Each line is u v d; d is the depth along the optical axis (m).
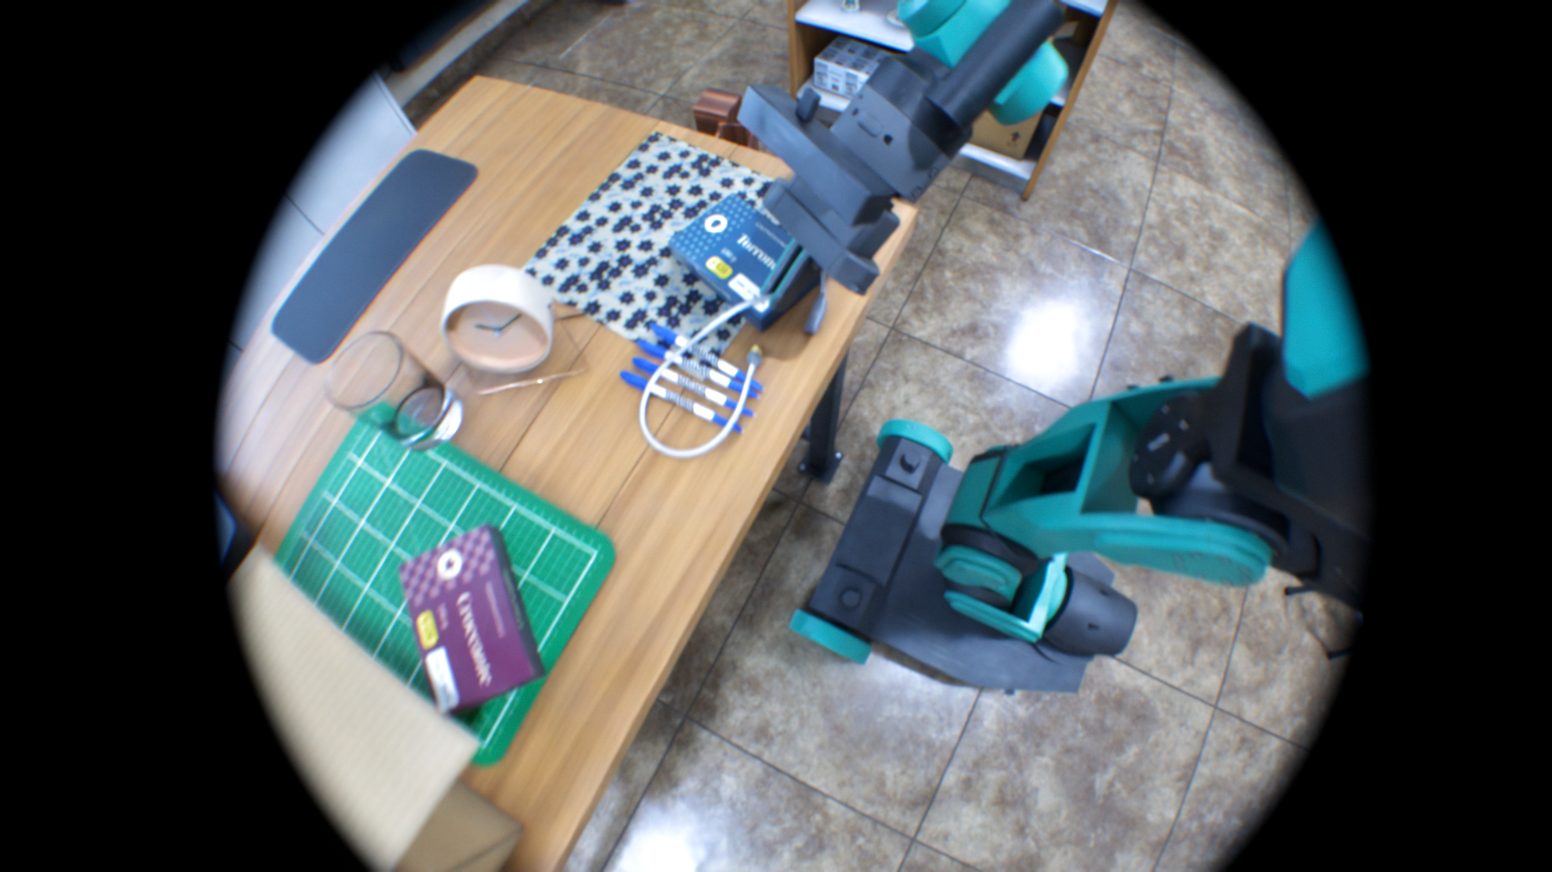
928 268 1.613
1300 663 1.222
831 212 0.385
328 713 0.270
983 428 1.447
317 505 0.490
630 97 1.898
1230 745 1.171
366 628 0.452
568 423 0.516
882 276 0.571
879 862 1.126
